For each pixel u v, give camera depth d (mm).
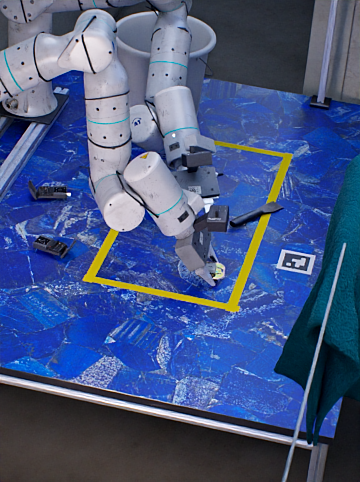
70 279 3374
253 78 5942
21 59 3109
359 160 1996
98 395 3060
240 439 4025
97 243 3512
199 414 3017
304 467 3946
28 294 3311
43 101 3941
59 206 3643
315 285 1915
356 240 1842
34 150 3861
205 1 6572
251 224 3637
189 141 3435
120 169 3315
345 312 1816
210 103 4178
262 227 3628
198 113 4120
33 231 3536
